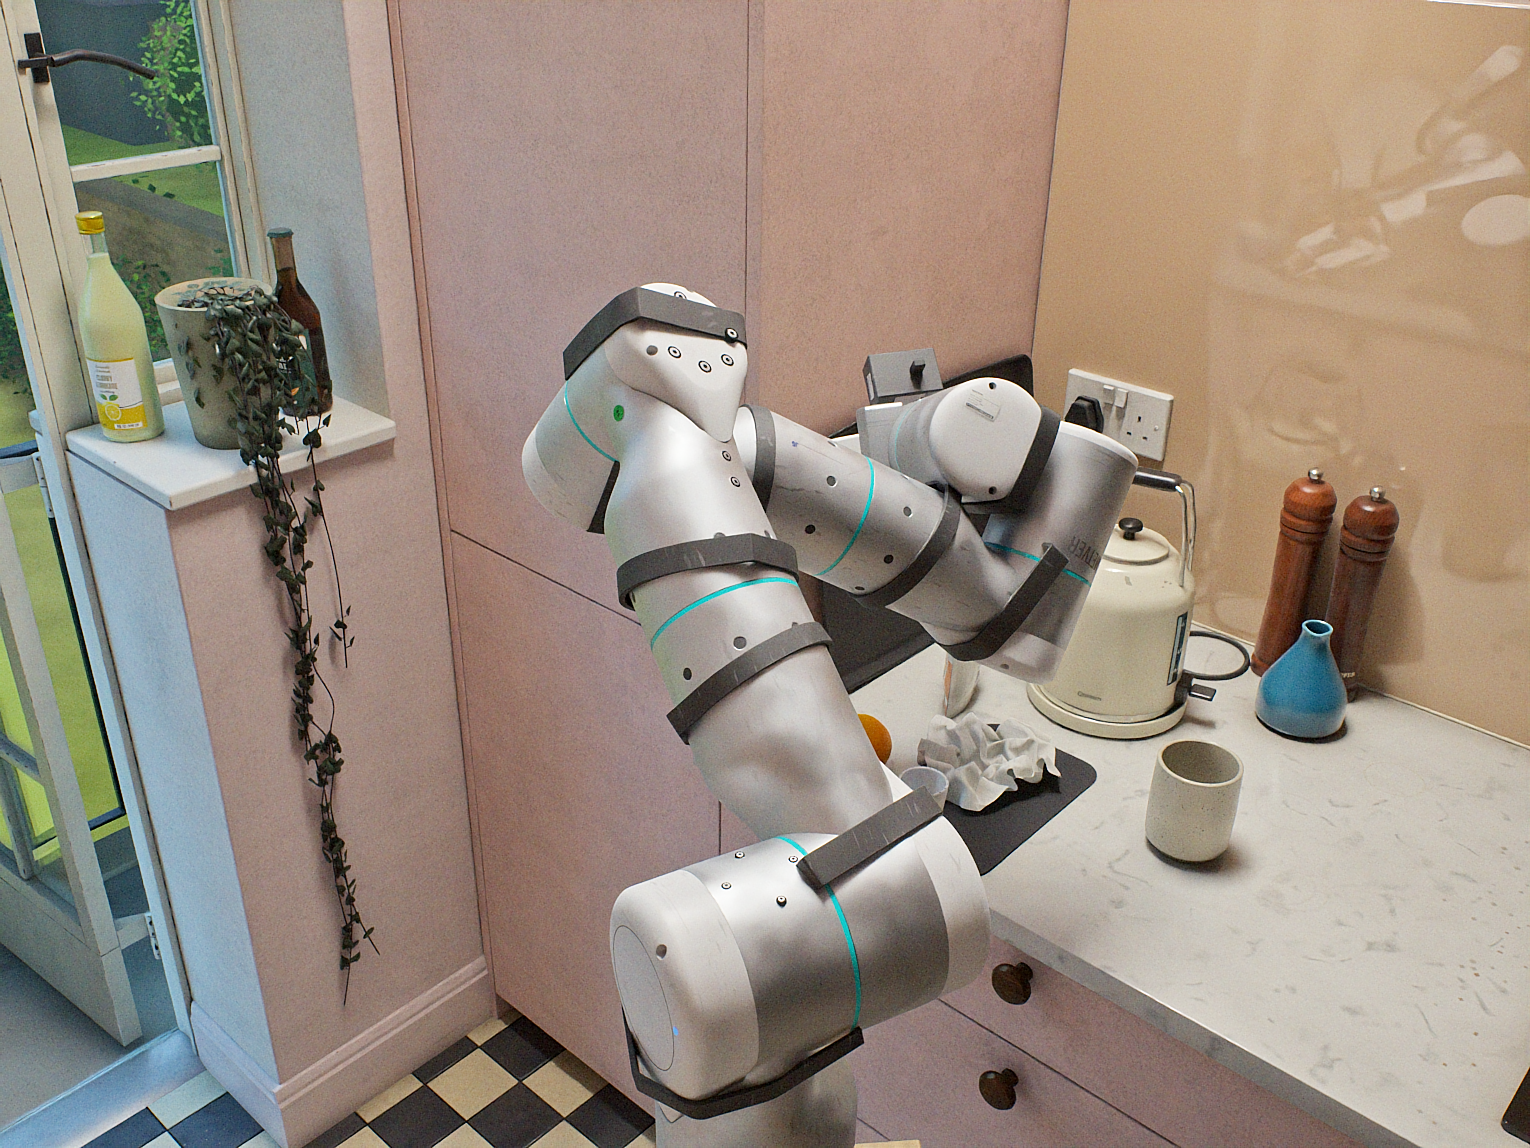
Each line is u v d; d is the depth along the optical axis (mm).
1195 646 1781
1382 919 1337
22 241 1701
